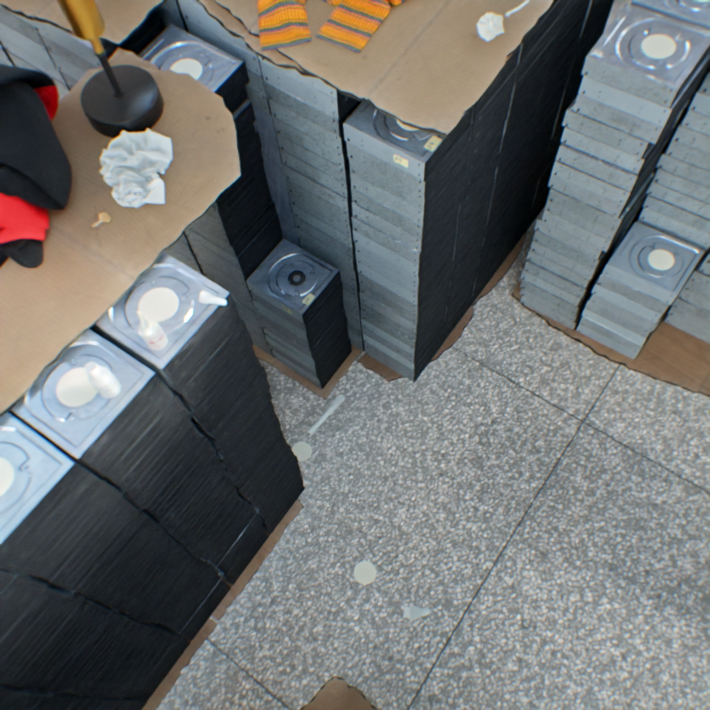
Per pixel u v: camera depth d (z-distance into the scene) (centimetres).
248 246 159.7
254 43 119.7
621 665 165.4
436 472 187.1
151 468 108.4
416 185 124.4
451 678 166.4
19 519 88.2
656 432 187.7
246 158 141.4
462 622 171.2
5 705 110.1
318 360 183.4
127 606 128.8
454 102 110.4
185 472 119.1
